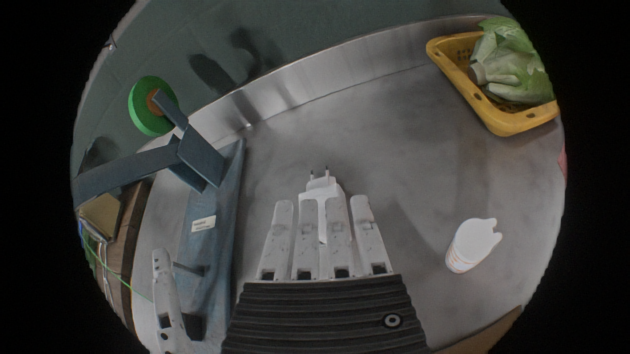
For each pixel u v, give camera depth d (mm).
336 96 367
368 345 60
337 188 233
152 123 240
